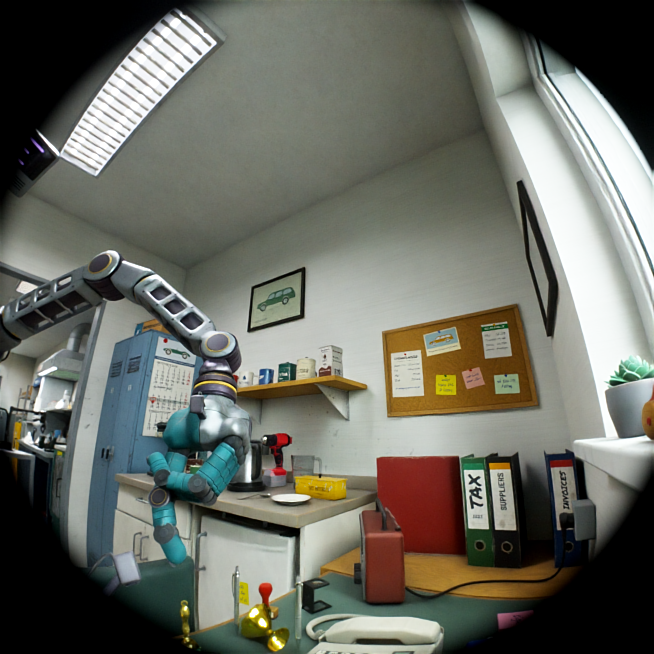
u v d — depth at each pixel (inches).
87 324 154.07
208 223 92.36
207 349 23.95
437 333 54.85
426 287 59.20
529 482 40.67
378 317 63.19
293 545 36.19
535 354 45.39
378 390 58.35
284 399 70.65
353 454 57.24
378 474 42.01
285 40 46.58
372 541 26.34
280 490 52.64
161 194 80.05
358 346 63.78
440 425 50.26
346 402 60.90
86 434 78.06
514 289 49.95
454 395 50.10
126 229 93.17
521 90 29.21
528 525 38.89
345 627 17.78
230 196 82.06
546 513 38.16
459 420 48.84
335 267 74.16
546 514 38.11
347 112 59.95
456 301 55.06
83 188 75.35
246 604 36.12
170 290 28.12
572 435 36.82
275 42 46.82
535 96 28.07
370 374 60.30
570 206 23.64
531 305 47.72
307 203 85.12
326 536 38.08
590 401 22.26
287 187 79.49
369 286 66.82
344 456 58.12
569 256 22.75
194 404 17.59
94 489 72.42
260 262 91.89
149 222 90.68
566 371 33.46
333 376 50.85
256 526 41.31
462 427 48.26
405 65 50.62
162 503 17.04
